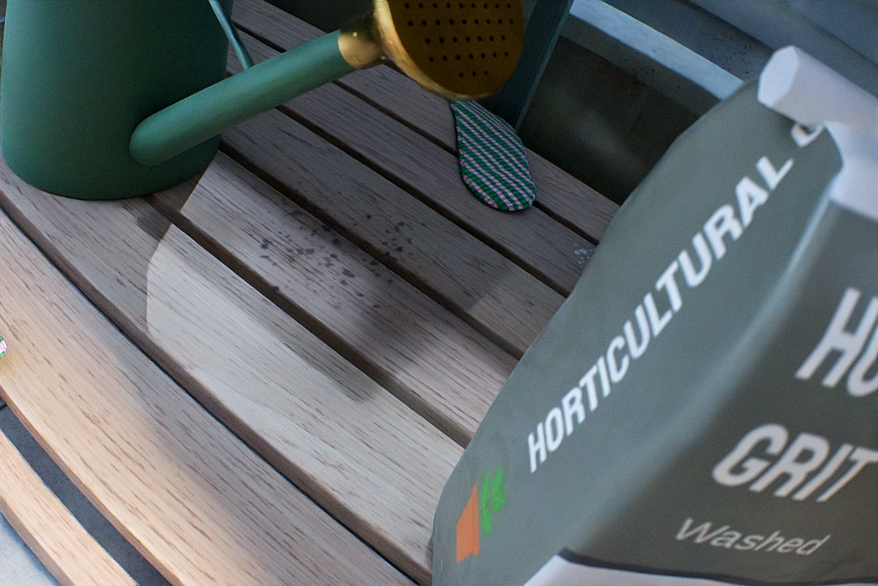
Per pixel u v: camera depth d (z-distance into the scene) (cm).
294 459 33.8
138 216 42.2
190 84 40.6
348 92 61.6
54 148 38.6
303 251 44.6
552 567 19.0
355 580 30.3
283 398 36.1
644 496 16.3
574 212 58.5
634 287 18.8
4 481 29.5
